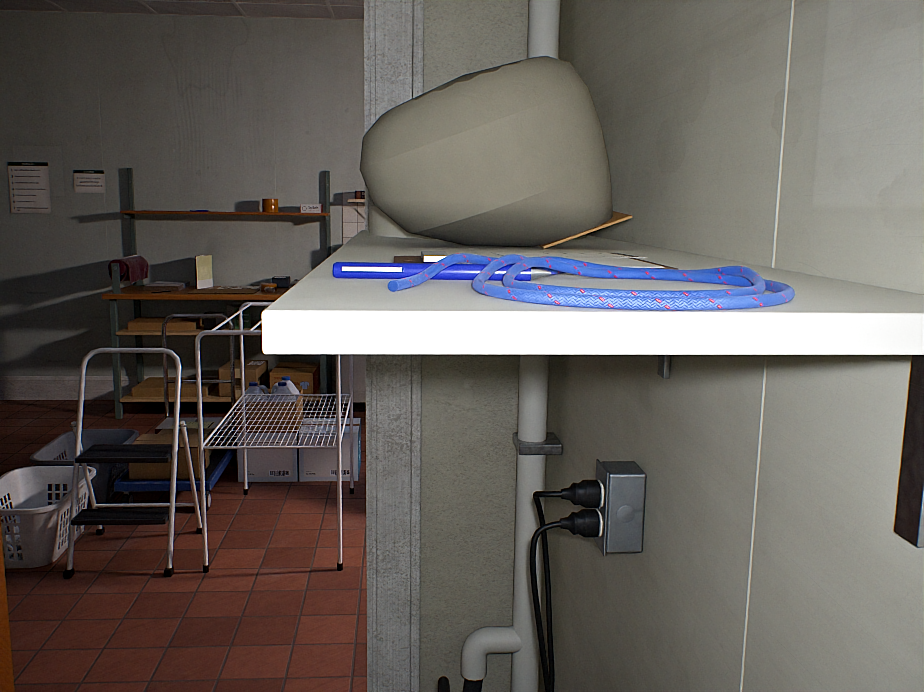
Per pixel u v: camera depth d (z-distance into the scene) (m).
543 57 0.897
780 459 0.676
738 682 0.759
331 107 6.219
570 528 1.060
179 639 2.959
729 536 0.780
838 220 0.588
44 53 6.031
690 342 0.397
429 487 1.747
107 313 6.366
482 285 0.453
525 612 1.629
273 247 6.362
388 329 0.386
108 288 6.336
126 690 2.649
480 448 1.740
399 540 1.748
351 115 6.238
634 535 1.047
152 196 6.244
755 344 0.399
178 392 3.586
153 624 3.061
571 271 0.556
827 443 0.603
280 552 3.700
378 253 0.807
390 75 1.592
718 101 0.808
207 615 3.132
